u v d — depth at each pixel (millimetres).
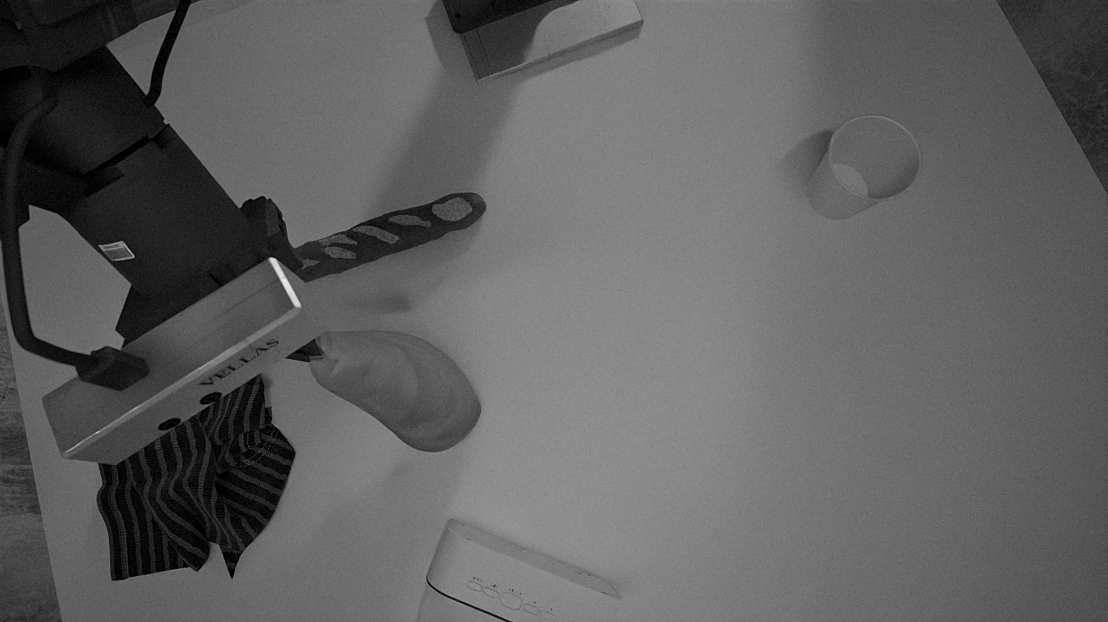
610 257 629
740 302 612
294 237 657
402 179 660
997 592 550
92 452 205
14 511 596
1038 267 598
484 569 531
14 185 176
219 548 605
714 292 616
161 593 601
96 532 616
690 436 593
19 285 167
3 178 176
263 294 212
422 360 495
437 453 607
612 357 611
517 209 645
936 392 584
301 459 615
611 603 519
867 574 560
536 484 595
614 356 611
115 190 242
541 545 585
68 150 230
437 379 505
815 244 617
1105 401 572
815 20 660
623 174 644
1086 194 607
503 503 594
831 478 577
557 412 606
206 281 244
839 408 588
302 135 678
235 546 592
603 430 600
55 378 648
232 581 598
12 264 168
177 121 692
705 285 618
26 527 602
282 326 211
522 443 603
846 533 568
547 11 672
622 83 663
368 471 608
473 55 669
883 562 561
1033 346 585
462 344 624
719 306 613
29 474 626
